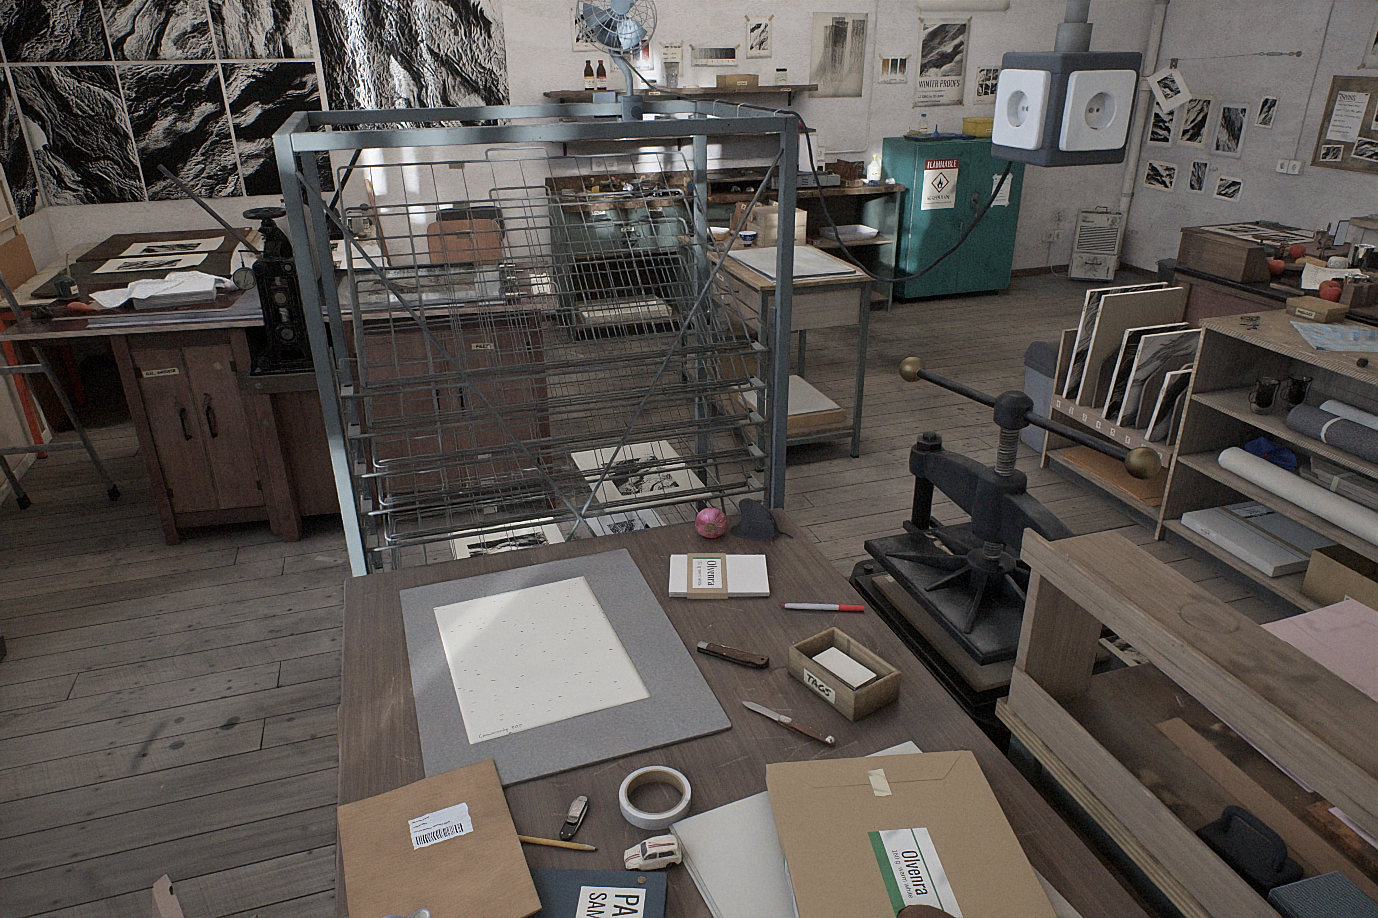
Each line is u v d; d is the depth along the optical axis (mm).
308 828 2365
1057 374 4097
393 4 5547
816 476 4228
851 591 1711
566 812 1229
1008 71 1074
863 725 1379
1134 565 1273
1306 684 1038
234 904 2159
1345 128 5885
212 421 3545
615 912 1060
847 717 1392
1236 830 1140
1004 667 1746
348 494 1786
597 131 1666
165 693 2861
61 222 5462
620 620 1623
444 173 6007
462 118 2089
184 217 5648
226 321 3364
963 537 2025
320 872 2240
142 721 2745
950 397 5131
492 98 5917
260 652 3050
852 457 4403
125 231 5581
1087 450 4215
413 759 1322
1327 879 1047
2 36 5039
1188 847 1096
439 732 1365
